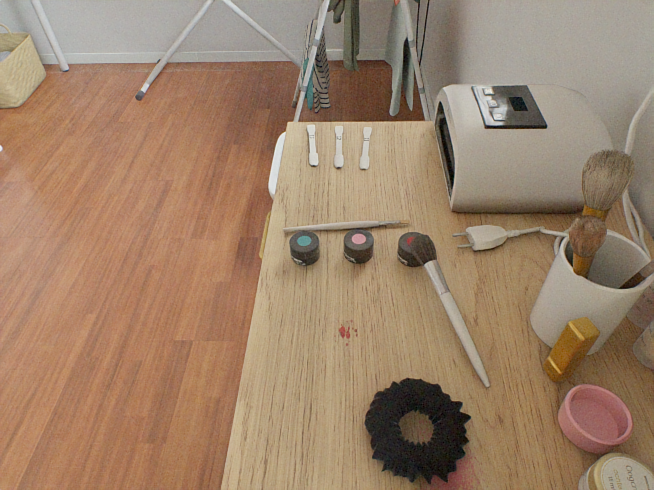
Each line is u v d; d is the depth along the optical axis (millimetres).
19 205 1828
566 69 815
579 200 573
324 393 437
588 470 365
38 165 2006
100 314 1454
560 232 545
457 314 464
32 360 1350
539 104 598
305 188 644
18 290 1532
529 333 474
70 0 2437
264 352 469
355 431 412
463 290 514
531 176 557
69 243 1674
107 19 2498
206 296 1488
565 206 580
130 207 1797
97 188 1884
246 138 2093
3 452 1171
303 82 1566
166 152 2040
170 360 1334
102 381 1296
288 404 431
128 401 1253
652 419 410
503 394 431
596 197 384
